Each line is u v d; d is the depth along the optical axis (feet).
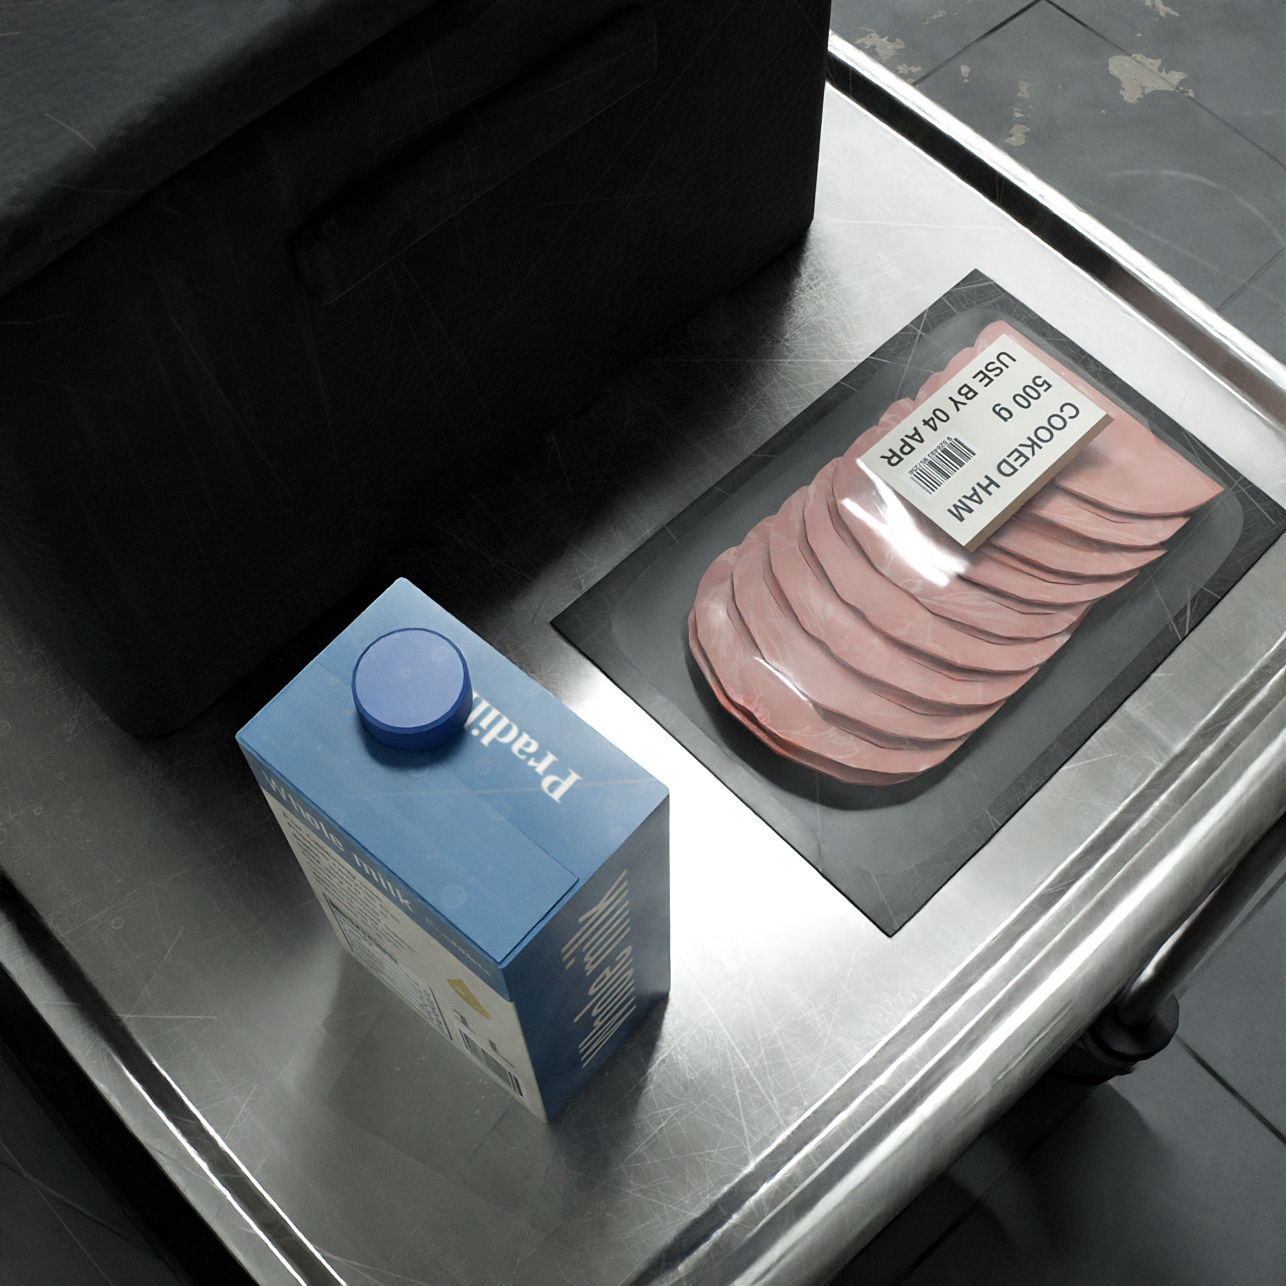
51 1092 4.589
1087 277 2.458
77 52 1.490
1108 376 2.373
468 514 2.298
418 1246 1.877
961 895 2.049
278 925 2.051
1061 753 2.122
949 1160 1.621
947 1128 1.607
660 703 2.165
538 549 2.272
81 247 1.522
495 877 1.480
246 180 1.593
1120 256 2.426
